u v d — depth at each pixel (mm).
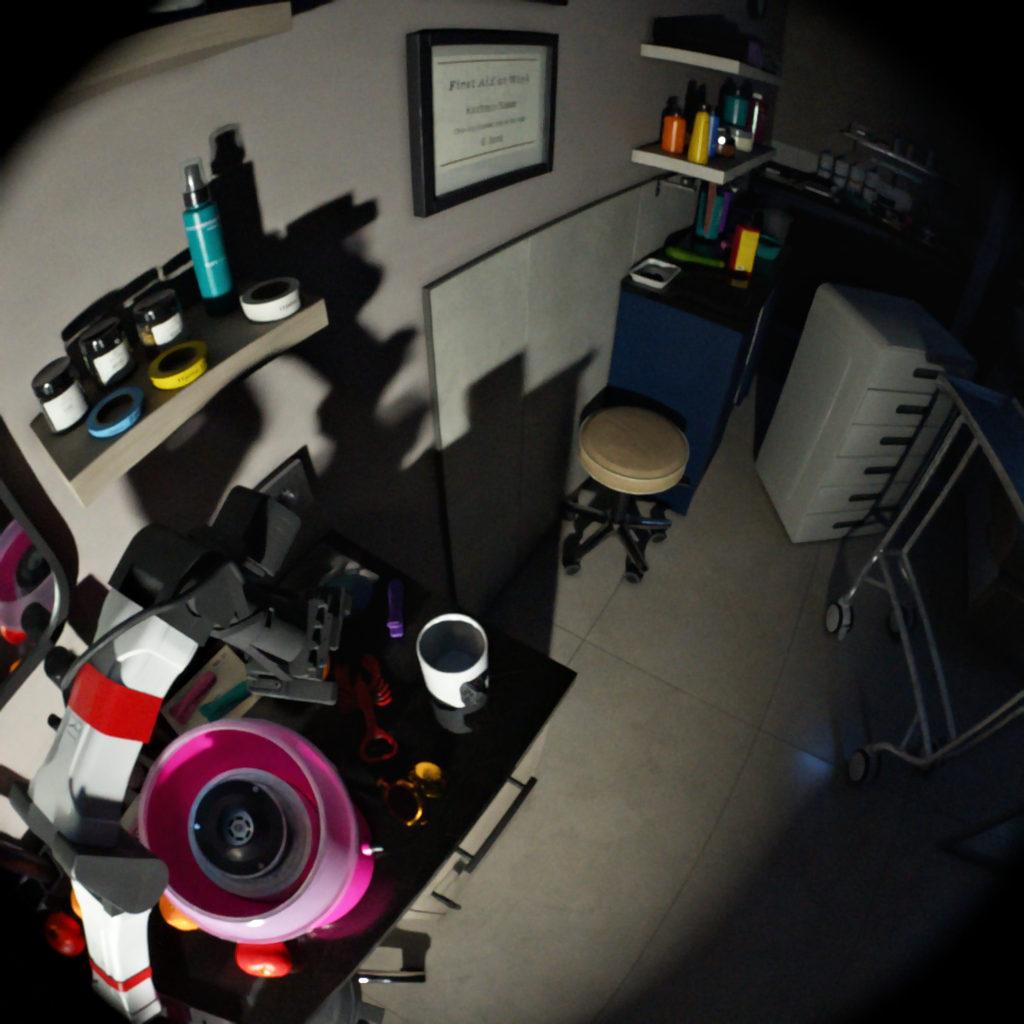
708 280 1489
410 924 1097
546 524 1868
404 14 482
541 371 1318
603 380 1741
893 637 1620
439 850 567
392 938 1067
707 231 1657
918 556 1856
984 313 2054
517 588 1773
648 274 1512
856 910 1030
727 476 2120
